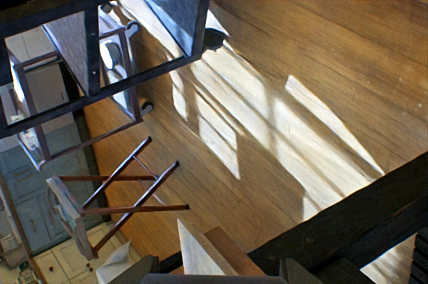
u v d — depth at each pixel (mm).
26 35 4808
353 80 2027
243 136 2898
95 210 3595
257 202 3053
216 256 949
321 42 2096
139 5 3373
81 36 2175
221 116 3022
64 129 5402
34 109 3337
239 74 2691
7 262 6049
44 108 5168
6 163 5248
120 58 3613
